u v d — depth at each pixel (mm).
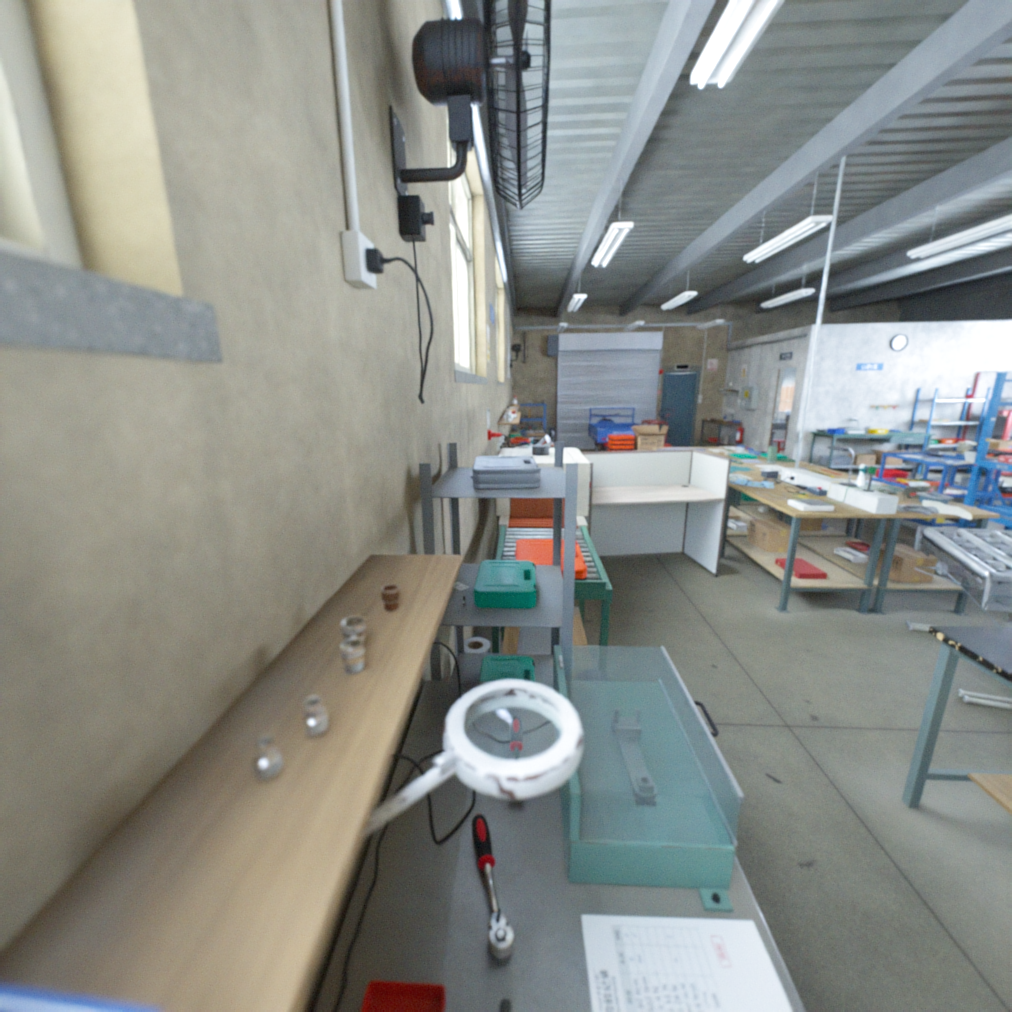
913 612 3463
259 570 576
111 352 363
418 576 868
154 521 412
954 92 3353
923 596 3721
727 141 3987
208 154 481
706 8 2233
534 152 4132
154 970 281
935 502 3428
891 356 8602
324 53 758
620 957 738
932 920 1478
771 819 1829
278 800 397
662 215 5696
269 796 401
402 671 576
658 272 8487
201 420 472
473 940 766
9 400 296
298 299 673
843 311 11702
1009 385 8609
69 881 333
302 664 593
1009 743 2197
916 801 1860
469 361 3841
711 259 7738
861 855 1685
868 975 1343
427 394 1563
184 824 376
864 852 1695
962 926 1461
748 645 3053
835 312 11718
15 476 300
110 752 369
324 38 758
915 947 1408
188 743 455
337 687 547
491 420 4542
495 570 1702
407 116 1291
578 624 2871
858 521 4454
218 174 497
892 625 3281
